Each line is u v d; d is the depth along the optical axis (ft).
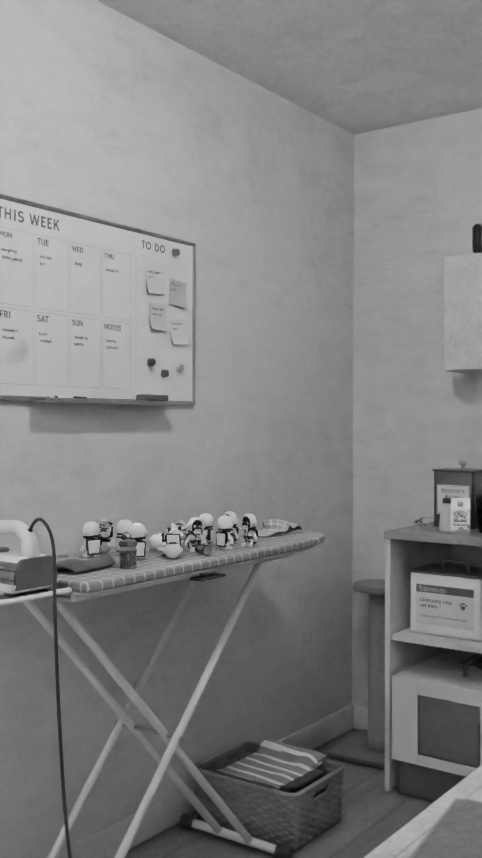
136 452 8.797
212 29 8.930
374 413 12.000
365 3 8.376
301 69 9.928
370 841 8.908
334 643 11.840
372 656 11.180
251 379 10.315
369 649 11.232
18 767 7.669
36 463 7.796
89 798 8.333
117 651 8.609
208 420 9.692
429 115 11.400
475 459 11.210
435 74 10.068
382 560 11.947
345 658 12.073
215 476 9.796
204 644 9.666
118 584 6.645
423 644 9.882
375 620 11.149
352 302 12.154
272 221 10.628
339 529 11.923
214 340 9.764
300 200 11.108
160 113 9.042
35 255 7.728
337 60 9.682
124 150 8.635
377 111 11.255
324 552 11.623
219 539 8.131
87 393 8.224
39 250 7.763
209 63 9.661
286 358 10.887
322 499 11.575
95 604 8.372
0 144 7.469
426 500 11.585
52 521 7.946
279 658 10.814
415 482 11.670
